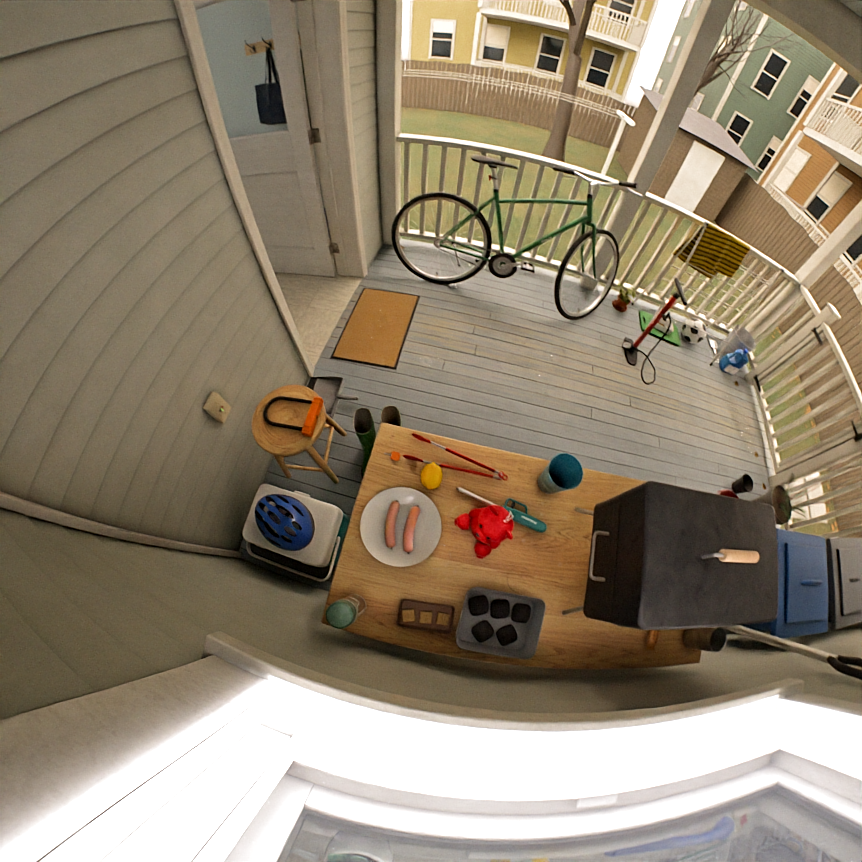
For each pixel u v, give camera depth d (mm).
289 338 1498
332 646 604
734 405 1991
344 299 2127
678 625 410
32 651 116
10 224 224
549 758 272
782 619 678
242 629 489
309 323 2012
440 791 217
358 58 1030
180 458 908
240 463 1299
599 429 1799
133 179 450
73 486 494
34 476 382
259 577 1093
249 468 1383
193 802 104
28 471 362
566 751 276
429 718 301
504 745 284
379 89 1336
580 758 269
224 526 1231
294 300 2105
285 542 1002
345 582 700
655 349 2152
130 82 299
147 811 73
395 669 551
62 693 105
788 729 213
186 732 141
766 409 1867
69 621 196
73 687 118
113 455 627
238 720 219
